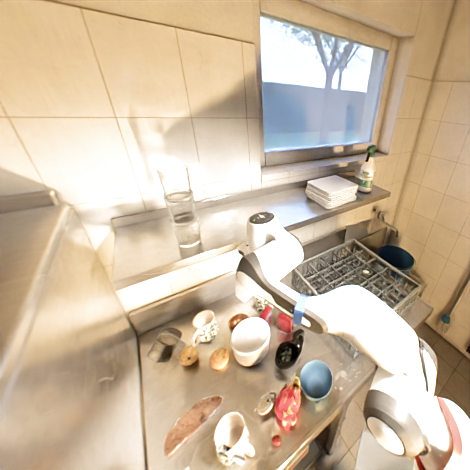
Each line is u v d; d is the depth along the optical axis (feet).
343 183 3.506
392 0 3.546
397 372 1.326
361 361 3.034
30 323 1.131
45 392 1.091
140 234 2.375
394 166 5.602
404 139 5.376
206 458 2.139
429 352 1.571
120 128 2.169
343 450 4.242
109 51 1.924
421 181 5.887
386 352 1.322
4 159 1.814
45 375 1.124
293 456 2.197
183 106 2.408
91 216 2.308
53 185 2.047
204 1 2.186
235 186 3.164
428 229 6.043
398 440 1.197
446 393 5.214
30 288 1.221
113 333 2.221
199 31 2.255
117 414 1.793
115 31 1.899
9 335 1.000
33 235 1.600
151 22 2.011
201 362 2.868
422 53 4.525
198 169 2.765
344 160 4.485
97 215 2.335
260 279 1.579
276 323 3.427
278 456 2.188
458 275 5.685
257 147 3.127
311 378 2.778
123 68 2.017
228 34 2.413
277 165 3.839
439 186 5.547
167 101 2.306
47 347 1.199
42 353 1.148
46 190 2.006
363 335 1.380
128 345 2.582
